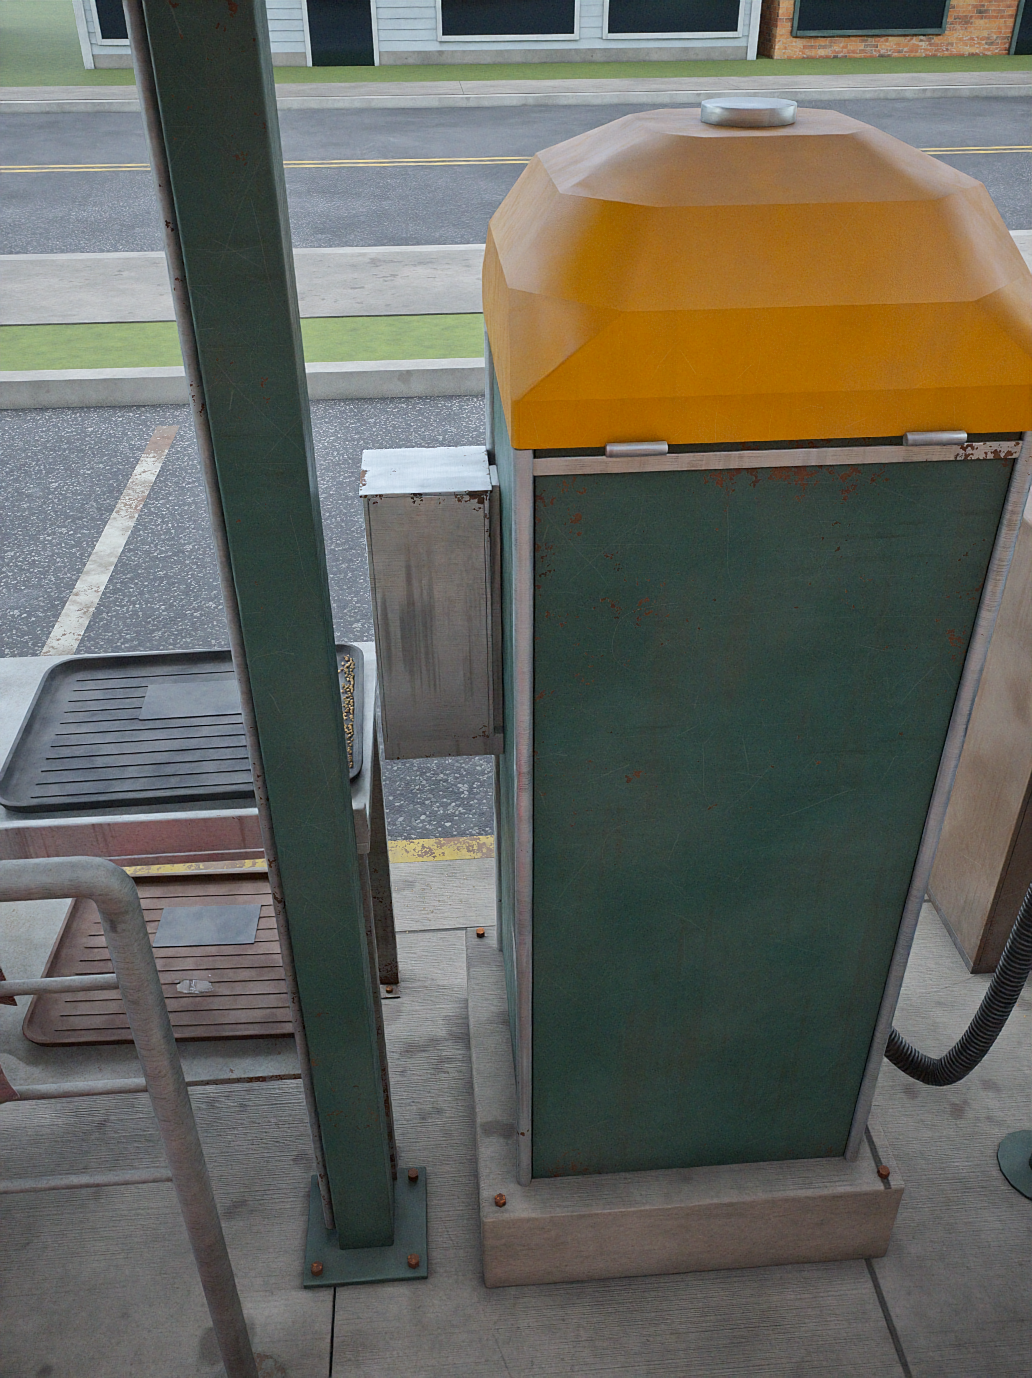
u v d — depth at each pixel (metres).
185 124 0.977
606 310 1.076
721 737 1.354
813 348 1.096
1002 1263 1.886
